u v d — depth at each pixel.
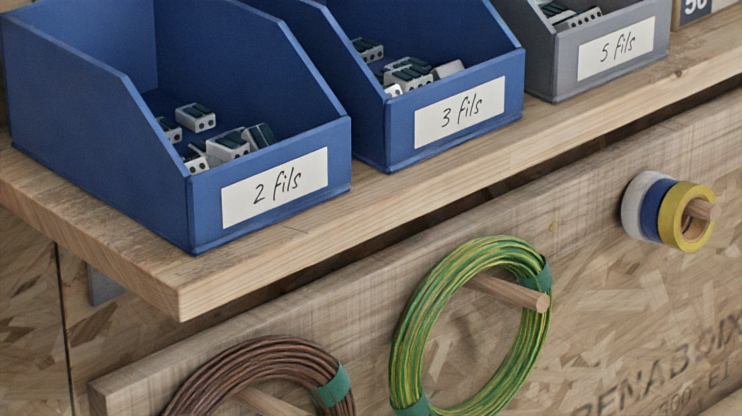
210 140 0.893
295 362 1.123
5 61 0.911
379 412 1.268
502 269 1.271
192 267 0.829
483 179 0.930
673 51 1.043
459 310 1.289
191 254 0.835
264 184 0.848
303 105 0.893
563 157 1.309
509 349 1.306
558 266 1.352
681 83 1.022
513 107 0.953
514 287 1.202
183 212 0.828
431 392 1.301
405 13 1.001
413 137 0.908
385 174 0.909
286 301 1.148
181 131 0.928
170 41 0.963
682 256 1.465
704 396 1.571
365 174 0.909
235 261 0.834
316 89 0.881
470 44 0.970
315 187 0.872
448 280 1.203
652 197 1.315
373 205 0.881
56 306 1.033
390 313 1.204
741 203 1.500
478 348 1.320
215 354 1.105
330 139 0.868
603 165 1.311
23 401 1.040
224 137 0.894
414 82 0.954
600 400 1.458
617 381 1.465
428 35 0.993
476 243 1.220
